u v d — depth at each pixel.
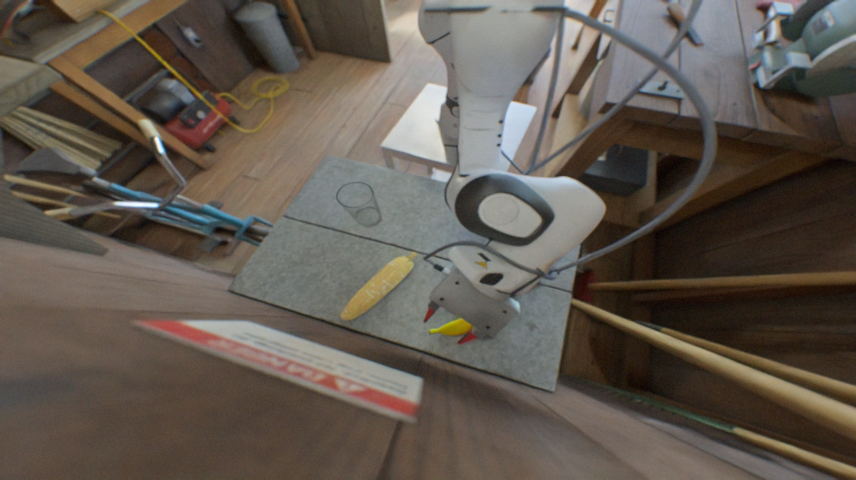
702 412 0.822
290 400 0.139
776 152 0.779
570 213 0.304
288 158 1.774
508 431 0.193
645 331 0.477
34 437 0.071
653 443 0.301
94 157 1.487
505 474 0.128
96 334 0.149
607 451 0.218
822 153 0.687
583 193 0.300
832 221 0.765
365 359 0.291
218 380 0.137
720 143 0.802
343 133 1.869
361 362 0.257
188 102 1.629
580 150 0.954
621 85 0.750
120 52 1.477
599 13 2.003
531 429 0.214
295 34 2.196
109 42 1.156
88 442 0.075
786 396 0.269
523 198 0.280
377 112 1.965
